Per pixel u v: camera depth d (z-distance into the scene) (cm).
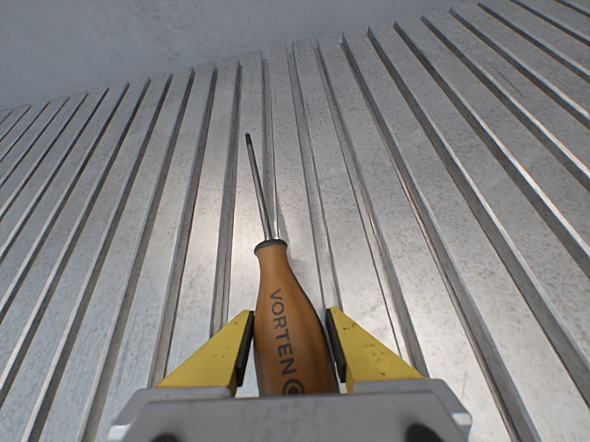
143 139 21.7
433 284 10.9
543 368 8.7
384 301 10.9
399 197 13.7
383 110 17.9
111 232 16.7
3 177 22.4
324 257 13.7
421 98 17.8
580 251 10.8
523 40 19.4
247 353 8.1
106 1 28.8
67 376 11.6
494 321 9.8
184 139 20.4
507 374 8.9
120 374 11.2
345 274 11.9
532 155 13.6
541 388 8.5
